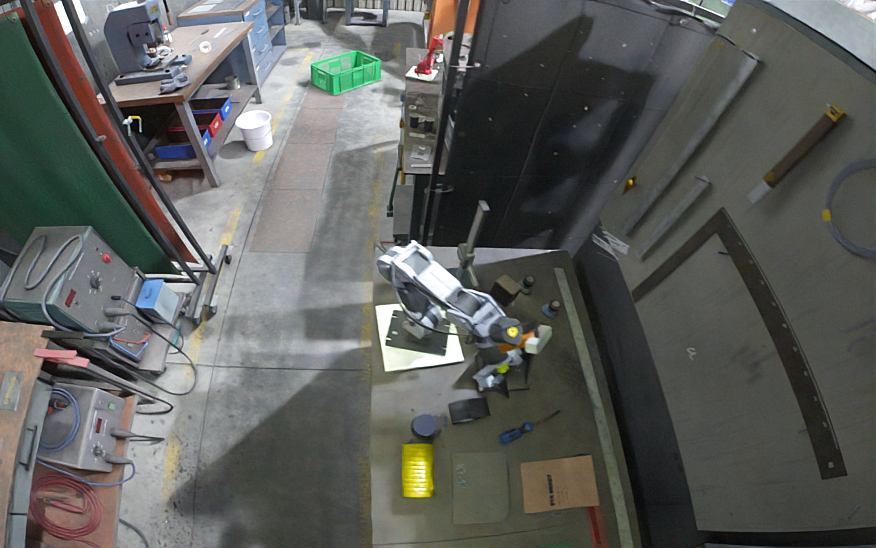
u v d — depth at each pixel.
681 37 0.851
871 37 0.328
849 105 0.382
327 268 2.177
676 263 0.830
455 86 1.510
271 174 2.589
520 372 0.848
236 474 1.433
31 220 1.214
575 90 1.031
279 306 1.984
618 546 0.793
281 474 1.476
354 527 1.389
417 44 4.369
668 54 0.903
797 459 0.456
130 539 1.123
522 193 1.436
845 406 0.392
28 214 1.180
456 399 1.006
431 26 3.254
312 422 1.647
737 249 0.647
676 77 0.980
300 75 3.544
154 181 1.259
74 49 1.396
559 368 1.102
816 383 0.452
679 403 0.787
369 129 3.060
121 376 1.573
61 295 0.999
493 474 0.887
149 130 2.359
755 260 0.603
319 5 4.478
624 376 1.093
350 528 1.383
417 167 1.557
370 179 2.682
